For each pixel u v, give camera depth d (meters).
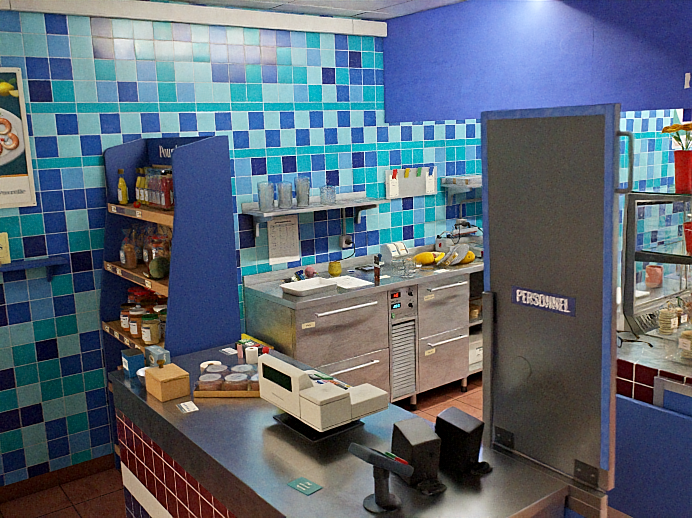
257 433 2.120
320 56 4.261
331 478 1.828
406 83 4.408
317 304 3.746
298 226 4.319
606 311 1.619
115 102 3.543
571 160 1.628
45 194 3.394
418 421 1.837
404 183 4.777
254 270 4.166
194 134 3.825
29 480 3.518
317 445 2.025
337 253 4.531
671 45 3.008
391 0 3.857
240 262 4.101
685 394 2.478
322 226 4.430
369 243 4.685
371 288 3.965
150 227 3.709
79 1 3.336
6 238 3.255
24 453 3.487
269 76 4.063
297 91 4.192
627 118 5.231
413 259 4.578
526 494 1.716
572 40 3.399
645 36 3.097
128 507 2.808
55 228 3.442
